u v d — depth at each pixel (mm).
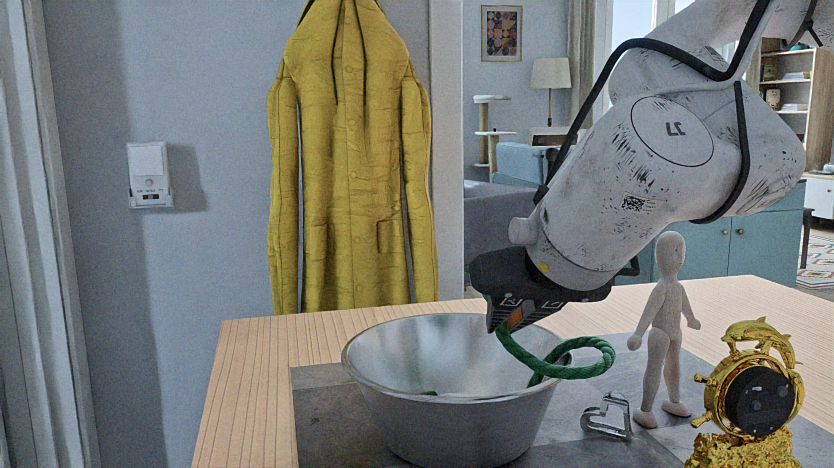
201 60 1330
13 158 1203
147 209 1360
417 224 1403
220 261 1417
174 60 1318
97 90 1294
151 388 1433
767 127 398
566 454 666
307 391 826
